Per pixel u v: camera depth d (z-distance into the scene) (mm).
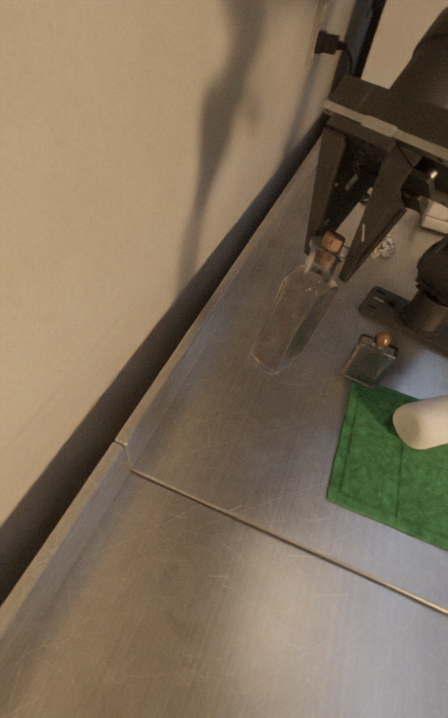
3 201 200
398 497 389
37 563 271
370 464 411
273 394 467
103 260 311
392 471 408
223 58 386
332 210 291
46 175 221
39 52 190
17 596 257
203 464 397
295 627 309
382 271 672
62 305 280
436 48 221
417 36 909
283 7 503
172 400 438
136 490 372
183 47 310
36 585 264
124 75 254
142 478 381
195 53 331
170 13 279
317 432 437
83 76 221
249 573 332
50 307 268
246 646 298
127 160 292
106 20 224
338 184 273
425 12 880
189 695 276
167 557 335
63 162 230
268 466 403
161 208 375
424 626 319
